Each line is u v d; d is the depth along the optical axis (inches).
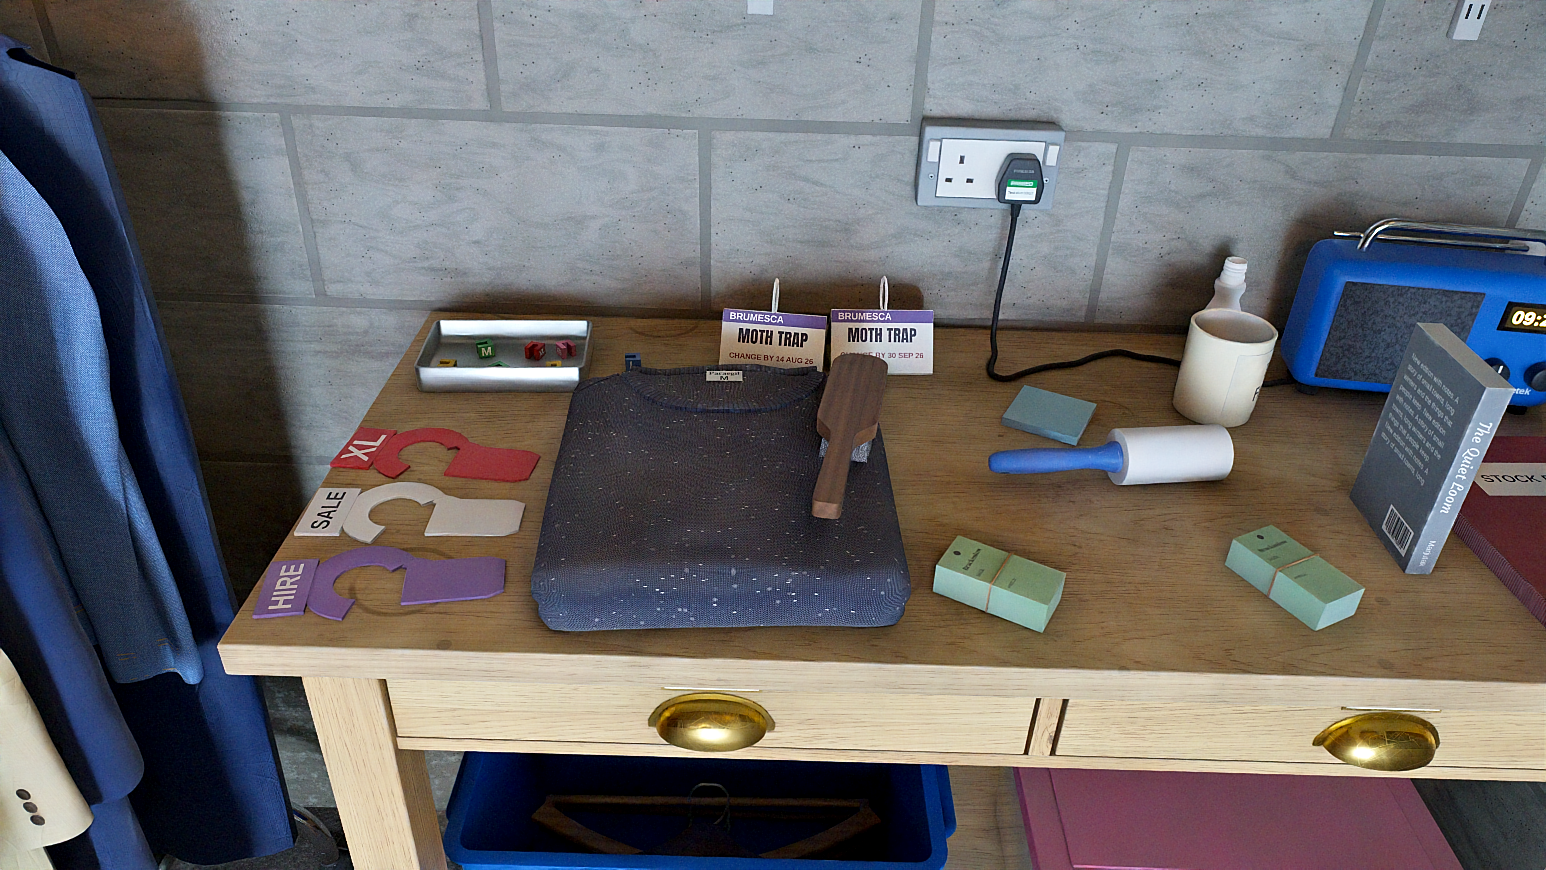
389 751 34.96
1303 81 44.12
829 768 57.70
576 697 34.09
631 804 56.70
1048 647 31.76
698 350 46.94
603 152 45.94
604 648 31.11
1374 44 43.37
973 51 43.59
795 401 39.04
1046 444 41.33
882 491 34.90
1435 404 33.98
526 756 55.68
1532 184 46.43
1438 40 43.27
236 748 47.99
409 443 39.76
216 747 47.64
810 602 31.00
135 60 44.00
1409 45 43.38
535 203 47.15
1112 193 46.77
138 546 39.17
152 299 37.49
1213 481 39.54
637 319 49.33
